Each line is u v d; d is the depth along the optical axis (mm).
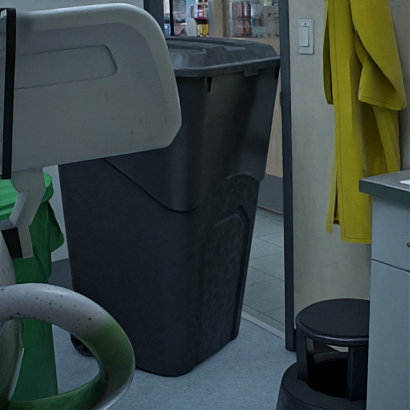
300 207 2579
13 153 332
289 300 2709
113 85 343
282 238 4158
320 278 2553
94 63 339
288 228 2638
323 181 2450
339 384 2245
